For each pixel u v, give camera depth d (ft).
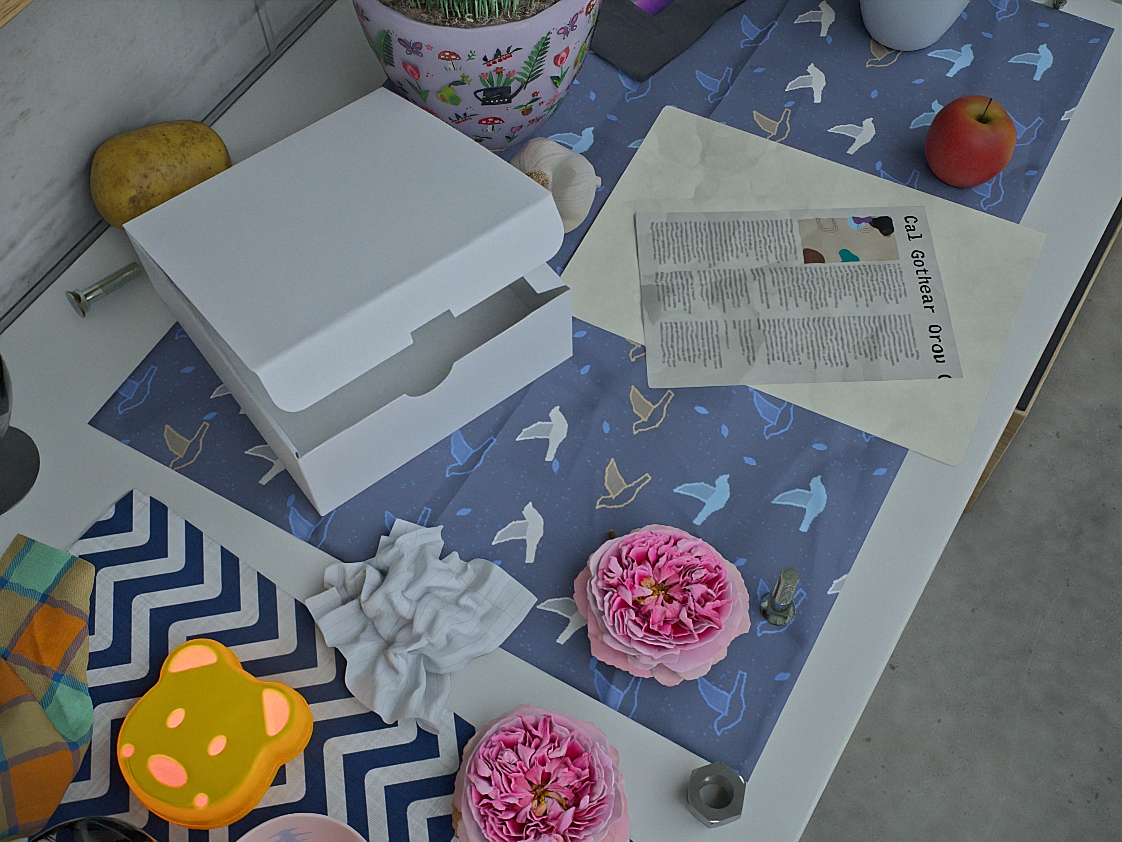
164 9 2.825
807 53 3.223
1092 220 2.936
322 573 2.508
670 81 3.180
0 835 2.177
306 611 2.457
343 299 2.258
